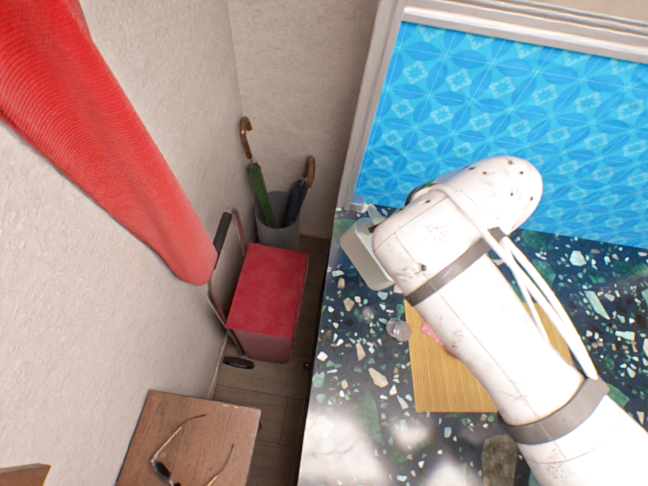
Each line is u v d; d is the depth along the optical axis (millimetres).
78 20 351
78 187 531
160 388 995
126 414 817
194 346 1239
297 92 1204
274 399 1647
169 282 927
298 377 1700
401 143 872
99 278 623
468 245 392
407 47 661
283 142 1425
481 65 672
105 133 463
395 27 594
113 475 807
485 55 655
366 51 1041
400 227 400
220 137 1121
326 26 996
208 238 785
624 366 945
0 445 471
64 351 565
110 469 788
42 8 329
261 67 1141
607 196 942
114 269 664
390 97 760
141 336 823
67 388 589
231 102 1167
